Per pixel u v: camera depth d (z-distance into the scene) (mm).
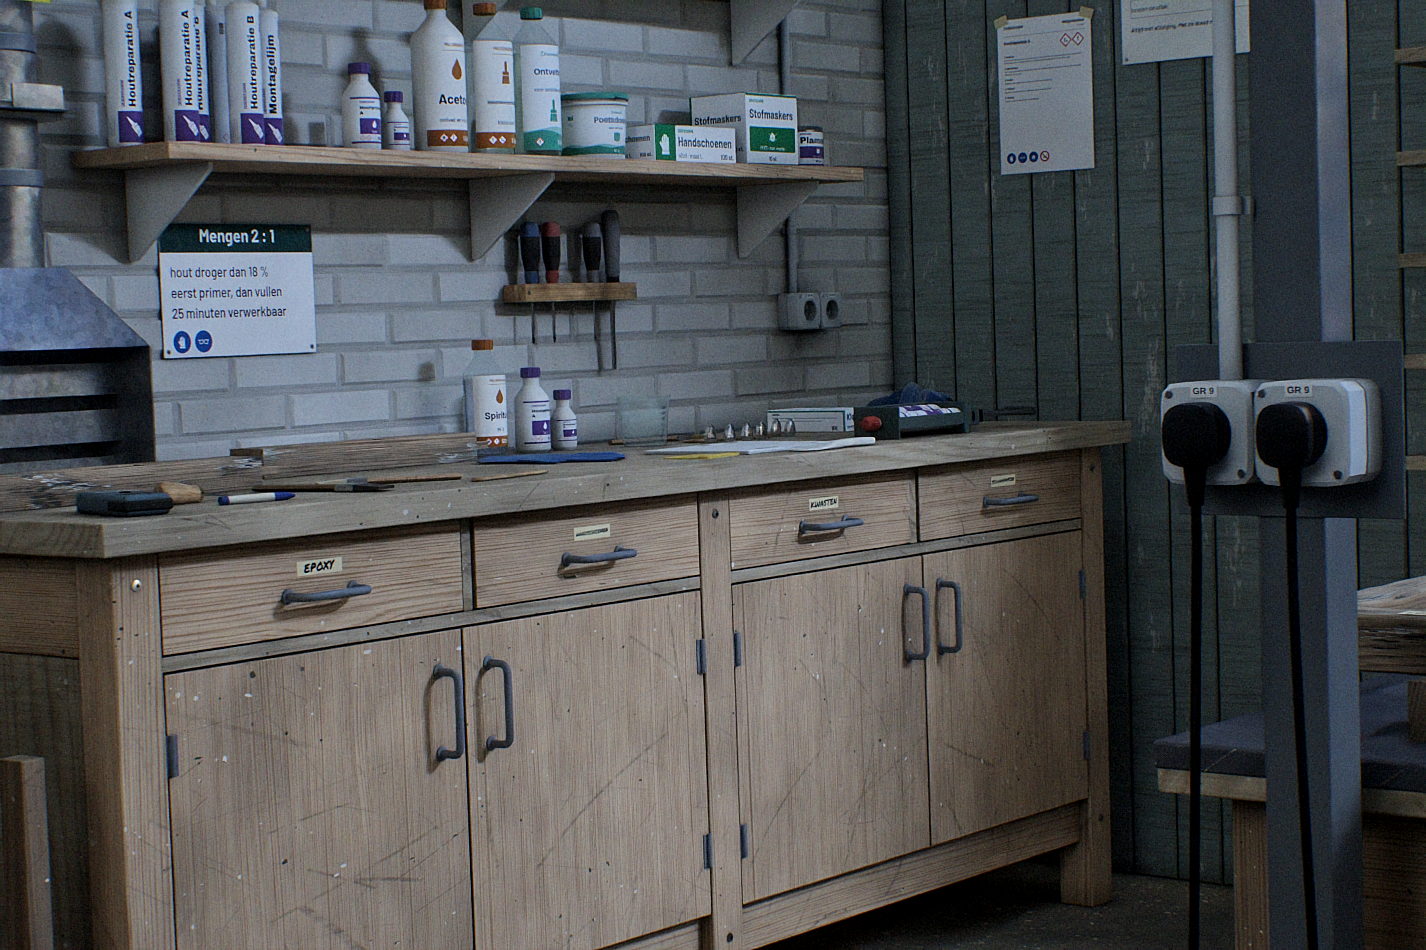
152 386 3657
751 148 4651
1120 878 4989
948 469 4383
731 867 3946
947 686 4388
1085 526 4718
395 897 3412
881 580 4239
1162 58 4857
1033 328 5082
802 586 4077
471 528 3520
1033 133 5046
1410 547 4614
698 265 4829
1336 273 1798
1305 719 1808
